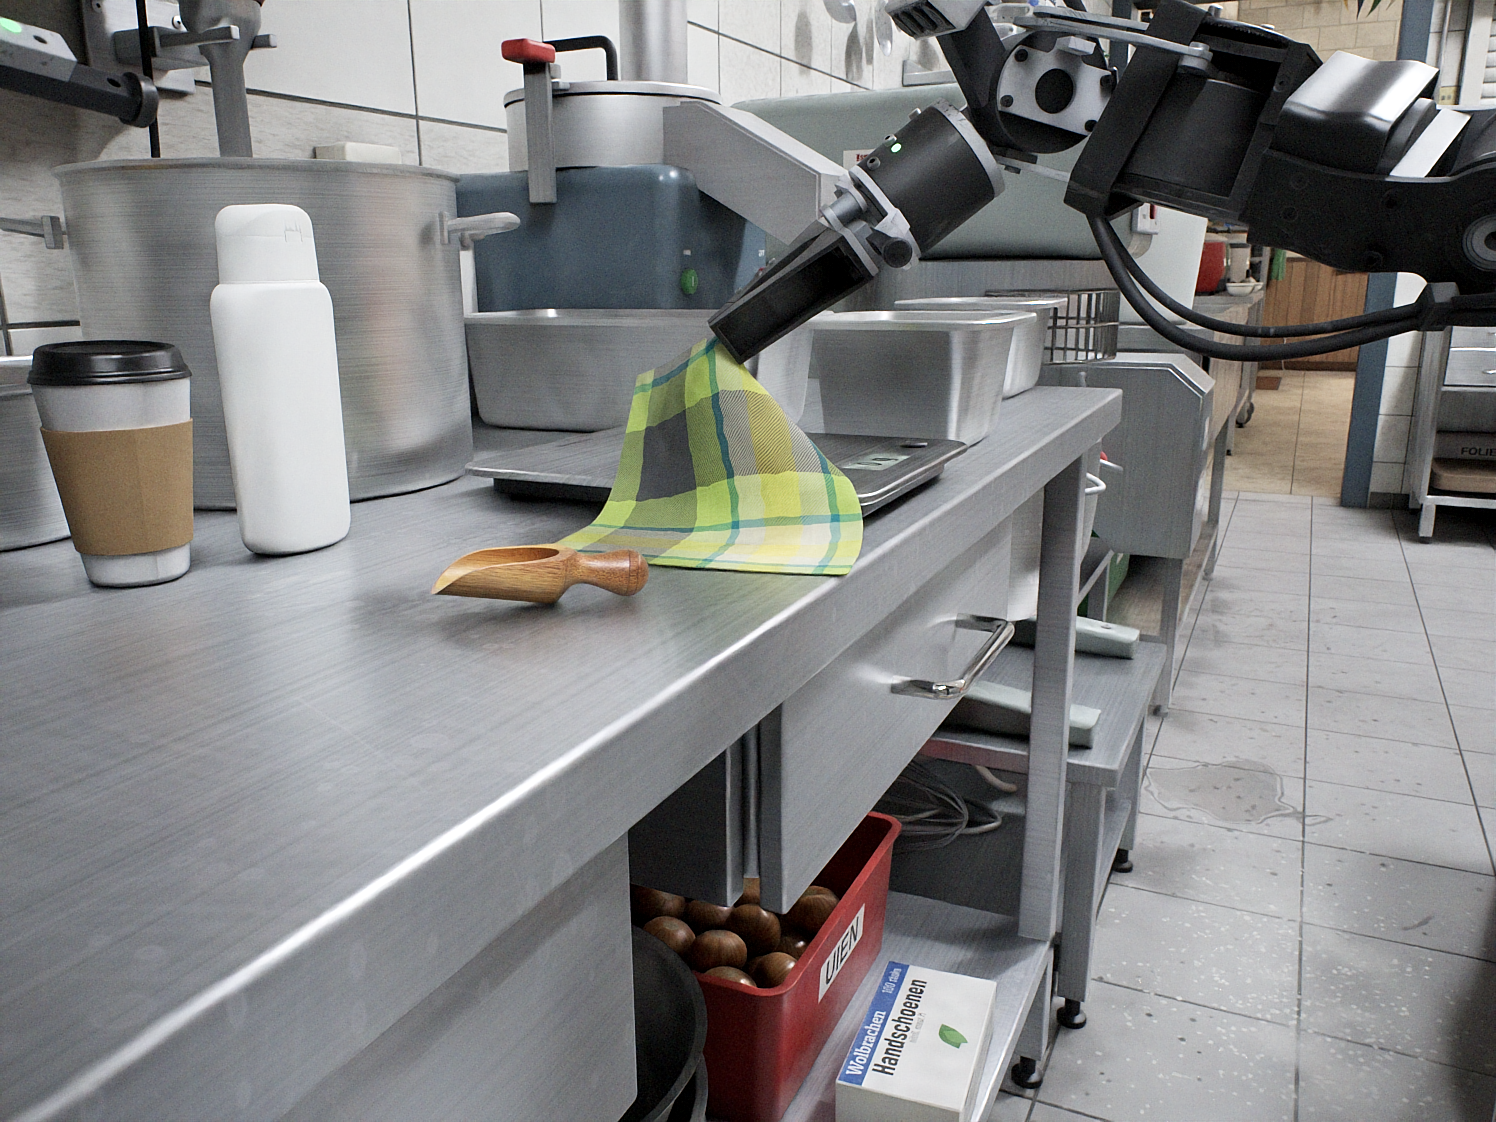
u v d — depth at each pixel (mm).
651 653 436
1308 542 4429
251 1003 242
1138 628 2761
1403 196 458
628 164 1142
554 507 703
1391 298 4804
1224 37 524
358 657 435
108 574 529
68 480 514
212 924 258
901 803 1991
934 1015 1213
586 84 1120
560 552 496
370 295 702
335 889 272
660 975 990
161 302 670
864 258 559
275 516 578
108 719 378
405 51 1255
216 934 254
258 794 322
